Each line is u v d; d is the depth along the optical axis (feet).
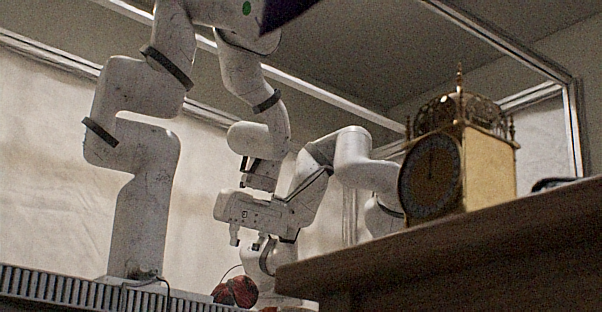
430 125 2.201
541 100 8.068
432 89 12.784
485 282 1.860
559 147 7.861
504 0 10.336
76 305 3.553
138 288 3.787
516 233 1.658
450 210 2.035
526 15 10.653
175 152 4.518
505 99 8.317
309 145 5.958
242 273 8.680
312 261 2.190
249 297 5.319
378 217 5.936
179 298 3.927
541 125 8.069
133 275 4.109
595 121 10.122
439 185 2.081
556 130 7.940
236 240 5.513
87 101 7.935
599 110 10.118
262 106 5.130
